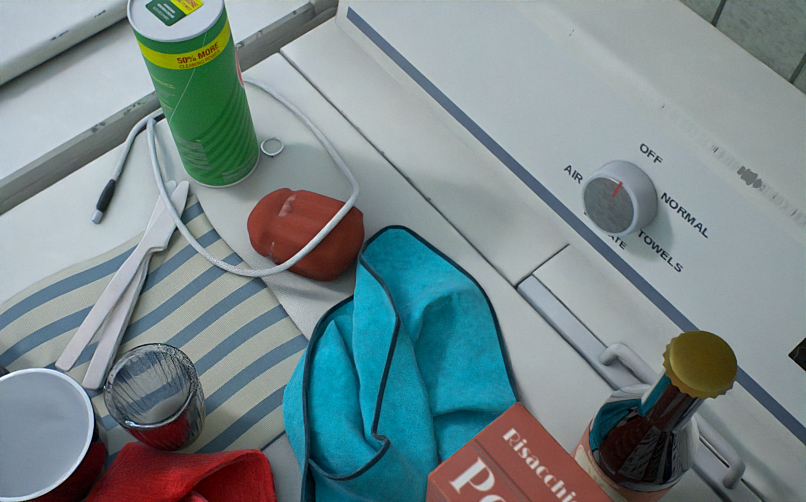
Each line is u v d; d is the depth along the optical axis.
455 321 0.670
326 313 0.671
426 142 0.766
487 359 0.659
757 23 0.717
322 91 0.796
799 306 0.574
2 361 0.672
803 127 0.581
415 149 0.762
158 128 0.778
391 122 0.777
